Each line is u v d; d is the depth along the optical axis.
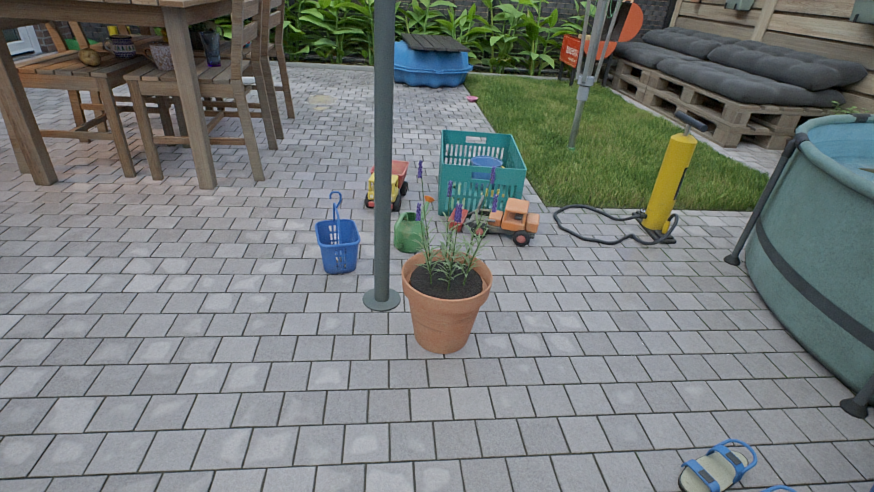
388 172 1.207
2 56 1.694
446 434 1.038
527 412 1.108
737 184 2.458
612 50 4.295
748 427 1.116
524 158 2.636
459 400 1.124
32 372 1.102
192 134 1.895
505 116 3.382
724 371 1.277
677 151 1.790
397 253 1.685
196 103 1.835
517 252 1.753
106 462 0.924
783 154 1.574
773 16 3.747
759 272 1.586
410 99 3.715
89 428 0.987
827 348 1.276
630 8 4.123
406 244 1.665
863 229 1.192
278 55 2.824
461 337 1.230
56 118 2.697
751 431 1.106
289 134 2.750
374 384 1.148
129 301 1.349
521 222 1.767
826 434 1.114
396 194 1.944
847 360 1.223
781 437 1.097
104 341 1.206
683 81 3.678
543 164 2.524
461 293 1.168
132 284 1.419
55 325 1.249
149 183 2.040
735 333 1.426
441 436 1.033
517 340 1.326
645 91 4.129
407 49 3.998
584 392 1.175
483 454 1.003
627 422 1.103
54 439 0.959
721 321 1.473
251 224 1.791
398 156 2.561
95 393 1.064
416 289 1.172
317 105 3.371
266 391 1.108
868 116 1.928
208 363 1.173
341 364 1.197
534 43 4.958
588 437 1.058
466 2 4.791
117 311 1.309
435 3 4.629
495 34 4.709
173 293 1.403
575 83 4.737
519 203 1.795
